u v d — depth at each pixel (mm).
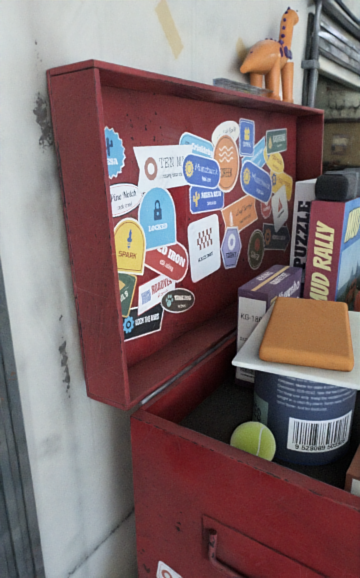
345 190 867
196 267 898
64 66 529
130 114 678
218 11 883
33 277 610
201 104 841
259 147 1080
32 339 627
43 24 556
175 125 779
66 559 774
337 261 903
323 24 1340
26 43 541
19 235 579
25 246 590
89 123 531
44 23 557
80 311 634
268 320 712
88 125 533
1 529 621
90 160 546
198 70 859
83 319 635
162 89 683
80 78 520
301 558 531
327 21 1420
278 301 734
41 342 642
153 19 726
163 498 644
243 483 550
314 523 506
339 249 894
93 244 583
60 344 674
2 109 529
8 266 573
